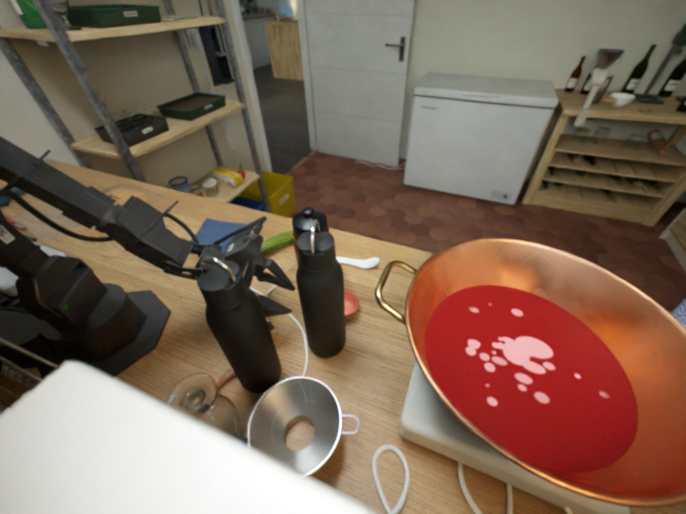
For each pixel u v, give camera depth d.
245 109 1.655
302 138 3.644
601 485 0.279
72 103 1.225
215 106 1.532
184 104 1.510
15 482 0.121
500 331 0.453
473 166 2.395
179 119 1.443
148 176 1.582
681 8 1.937
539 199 2.506
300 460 0.407
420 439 0.419
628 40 2.100
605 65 1.829
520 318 0.470
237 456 0.126
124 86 1.381
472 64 2.493
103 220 0.407
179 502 0.115
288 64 5.769
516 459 0.267
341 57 2.627
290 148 3.426
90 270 0.539
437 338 0.445
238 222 0.862
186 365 0.546
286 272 0.721
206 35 1.652
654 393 0.365
